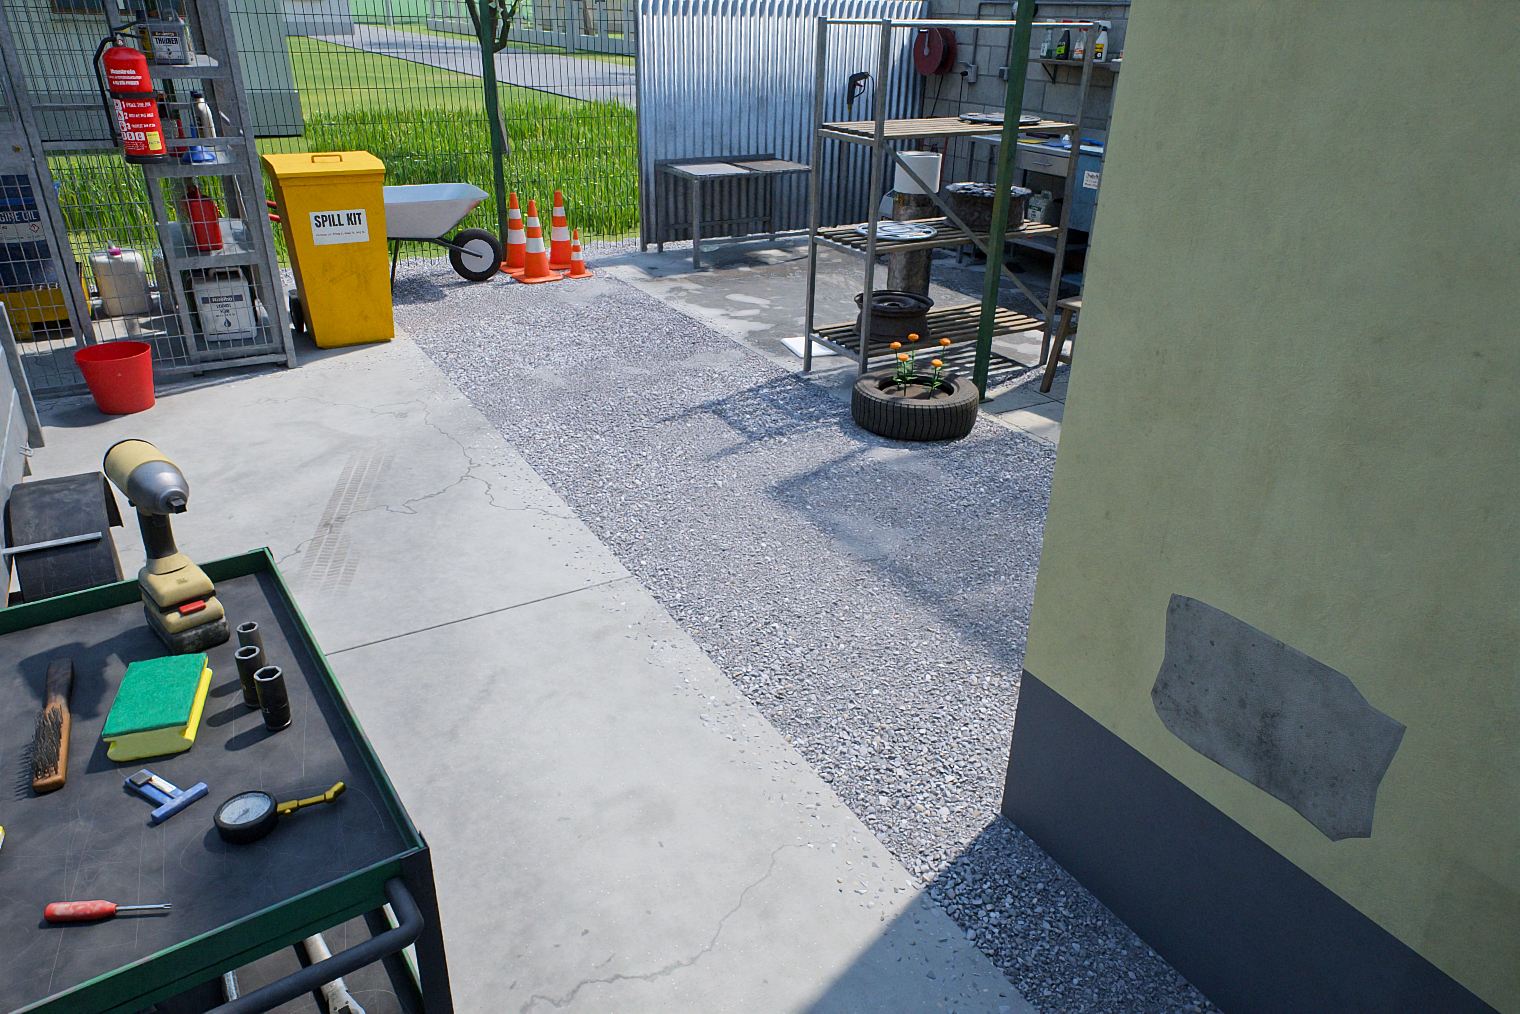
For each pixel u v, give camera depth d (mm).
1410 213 1363
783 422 4596
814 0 7550
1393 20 1335
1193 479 1739
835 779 2475
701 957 2011
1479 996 1503
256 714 1322
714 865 2224
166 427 4383
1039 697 2191
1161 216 1689
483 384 4955
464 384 4957
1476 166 1287
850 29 7784
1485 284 1305
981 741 2625
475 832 2298
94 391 4445
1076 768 2136
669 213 7623
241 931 990
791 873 2208
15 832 1133
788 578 3336
